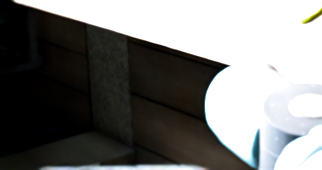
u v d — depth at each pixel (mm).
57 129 2590
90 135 2464
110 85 2372
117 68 2328
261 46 532
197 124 2070
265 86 180
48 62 2654
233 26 551
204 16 574
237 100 181
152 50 2178
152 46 2175
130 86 2297
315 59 495
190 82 2068
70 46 2524
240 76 185
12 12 2743
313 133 163
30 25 2601
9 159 2307
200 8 576
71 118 2589
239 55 550
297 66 509
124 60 2292
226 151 1994
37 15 2665
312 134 163
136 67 2252
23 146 2496
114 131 2393
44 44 2656
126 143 2351
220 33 563
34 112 2790
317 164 156
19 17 2585
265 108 172
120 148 2353
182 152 2140
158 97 2189
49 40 2626
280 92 177
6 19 2762
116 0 660
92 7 691
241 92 181
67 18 2512
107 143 2395
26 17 2602
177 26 600
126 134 2343
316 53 494
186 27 592
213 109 186
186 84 2083
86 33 2442
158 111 2199
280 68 521
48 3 751
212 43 571
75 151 2345
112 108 2382
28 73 2781
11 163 2278
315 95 175
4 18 2555
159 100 2188
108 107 2399
